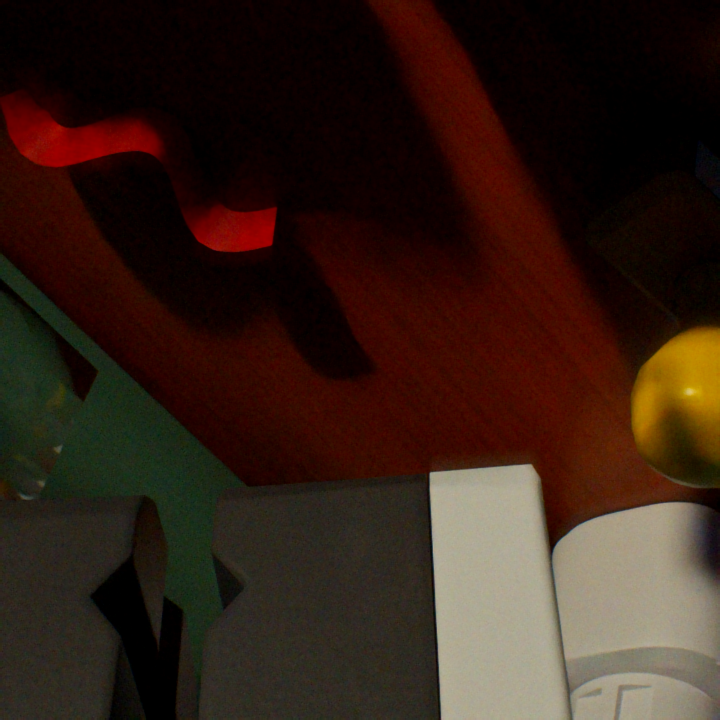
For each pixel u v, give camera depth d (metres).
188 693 0.079
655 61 0.282
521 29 0.284
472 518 0.067
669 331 0.327
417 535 0.067
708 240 0.283
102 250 0.349
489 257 0.324
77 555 0.067
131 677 0.065
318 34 0.295
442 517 0.067
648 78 0.285
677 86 0.284
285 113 0.310
